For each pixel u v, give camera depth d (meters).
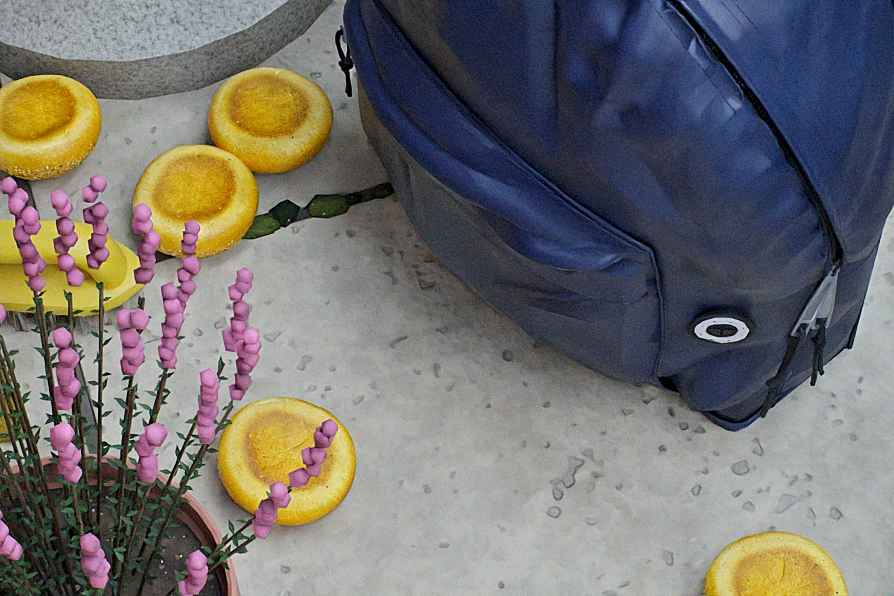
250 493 1.233
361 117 1.275
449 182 1.146
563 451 1.279
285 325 1.328
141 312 0.878
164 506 1.130
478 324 1.323
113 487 0.991
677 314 1.170
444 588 1.239
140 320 0.877
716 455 1.274
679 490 1.264
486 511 1.261
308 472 0.992
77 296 1.301
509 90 1.091
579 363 1.231
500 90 1.096
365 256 1.350
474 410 1.294
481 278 1.215
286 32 1.423
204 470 1.281
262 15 1.395
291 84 1.373
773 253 1.087
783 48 1.028
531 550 1.248
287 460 1.243
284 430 1.250
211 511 1.268
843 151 1.062
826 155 1.059
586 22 1.032
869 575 1.233
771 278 1.107
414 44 1.160
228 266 1.350
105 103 1.416
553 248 1.123
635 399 1.294
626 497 1.263
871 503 1.255
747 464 1.270
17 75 1.420
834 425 1.281
